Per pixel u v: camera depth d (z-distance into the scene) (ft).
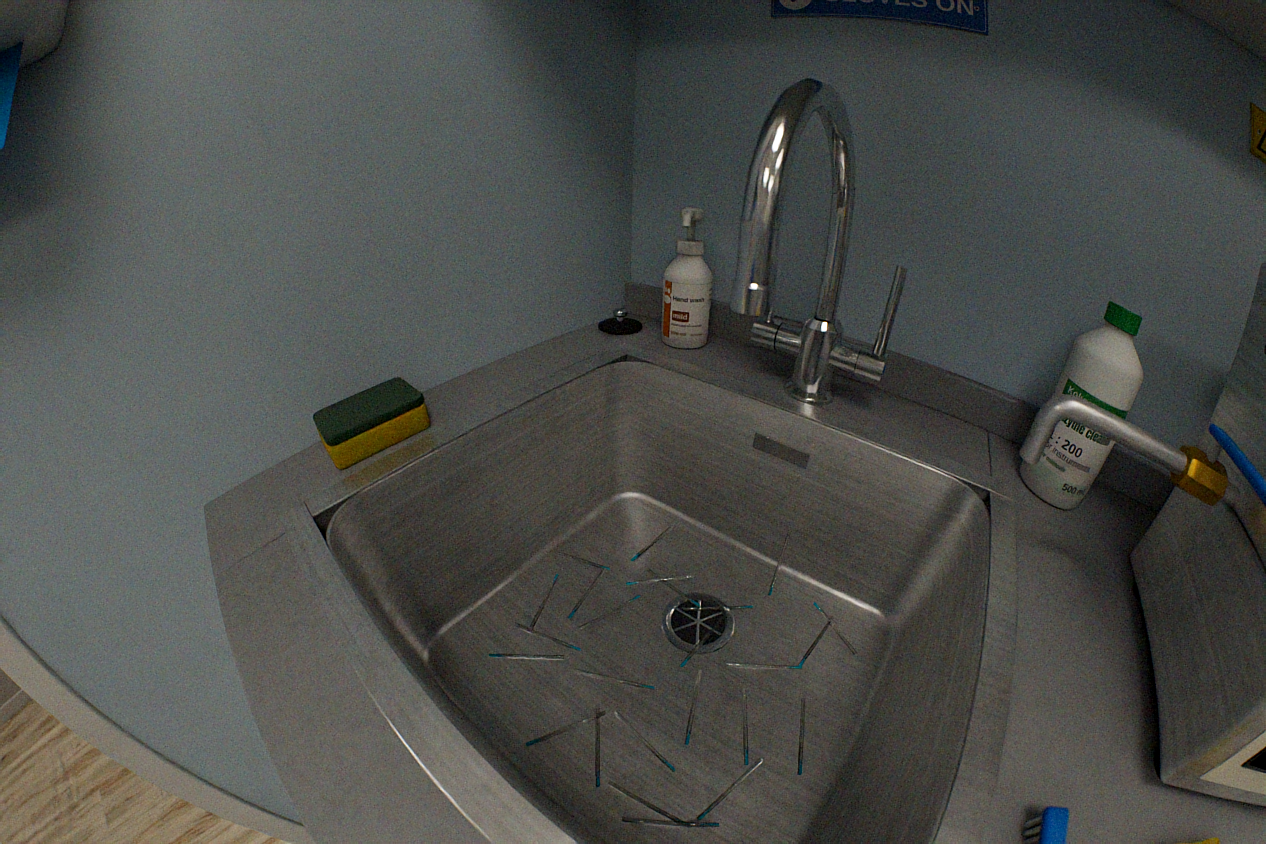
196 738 0.761
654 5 1.261
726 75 1.294
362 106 0.801
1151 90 0.373
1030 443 0.608
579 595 1.420
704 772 0.916
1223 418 0.356
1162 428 0.784
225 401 0.809
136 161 0.371
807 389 1.346
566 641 1.263
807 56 1.087
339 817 0.339
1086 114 0.601
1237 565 0.235
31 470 0.297
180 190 0.510
